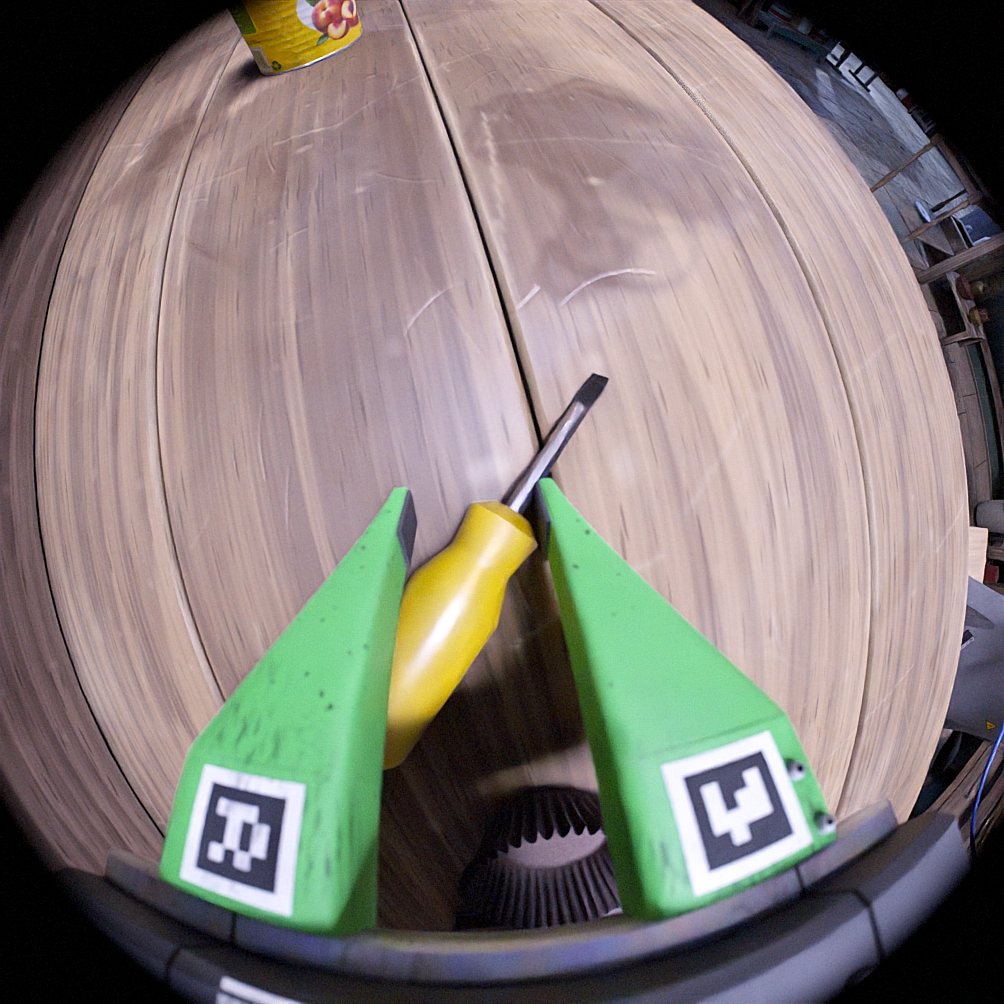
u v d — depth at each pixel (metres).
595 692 0.051
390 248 0.107
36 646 0.083
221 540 0.109
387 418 0.110
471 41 0.099
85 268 0.095
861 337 0.116
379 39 0.096
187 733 0.110
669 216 0.110
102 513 0.104
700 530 0.115
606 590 0.065
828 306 0.114
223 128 0.096
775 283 0.113
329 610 0.062
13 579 0.077
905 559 0.122
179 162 0.095
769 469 0.116
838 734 0.125
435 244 0.107
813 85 0.923
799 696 0.121
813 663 0.121
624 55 0.103
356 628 0.059
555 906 0.099
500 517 0.091
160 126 0.089
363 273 0.107
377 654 0.060
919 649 0.126
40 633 0.088
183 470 0.107
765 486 0.116
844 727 0.125
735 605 0.117
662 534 0.115
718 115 0.107
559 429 0.103
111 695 0.108
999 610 0.174
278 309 0.106
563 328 0.111
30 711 0.066
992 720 0.136
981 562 0.286
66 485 0.102
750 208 0.111
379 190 0.105
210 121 0.094
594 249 0.110
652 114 0.107
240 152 0.099
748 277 0.112
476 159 0.106
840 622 0.121
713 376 0.113
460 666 0.089
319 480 0.109
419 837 0.117
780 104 0.108
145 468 0.105
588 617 0.061
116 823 0.085
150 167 0.093
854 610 0.121
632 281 0.111
